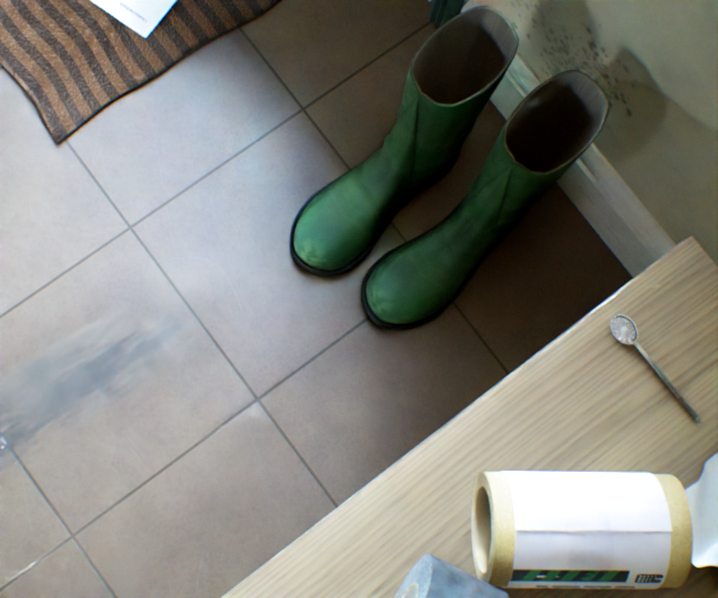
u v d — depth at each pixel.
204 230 1.431
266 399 1.392
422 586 0.545
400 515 0.632
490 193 1.216
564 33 1.239
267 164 1.456
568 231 1.468
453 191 1.468
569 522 0.573
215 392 1.389
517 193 1.181
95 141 1.445
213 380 1.392
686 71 1.077
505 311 1.439
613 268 1.463
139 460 1.365
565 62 1.280
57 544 1.338
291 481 1.374
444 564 0.557
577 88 1.142
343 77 1.489
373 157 1.355
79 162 1.437
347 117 1.478
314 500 1.371
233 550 1.352
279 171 1.455
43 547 1.336
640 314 0.672
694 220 1.254
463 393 1.413
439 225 1.382
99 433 1.368
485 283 1.445
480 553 0.618
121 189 1.434
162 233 1.426
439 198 1.464
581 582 0.584
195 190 1.441
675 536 0.578
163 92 1.465
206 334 1.404
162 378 1.388
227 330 1.407
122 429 1.371
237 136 1.461
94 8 1.476
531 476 0.596
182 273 1.417
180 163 1.447
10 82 1.452
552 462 0.647
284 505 1.367
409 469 0.638
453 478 0.640
